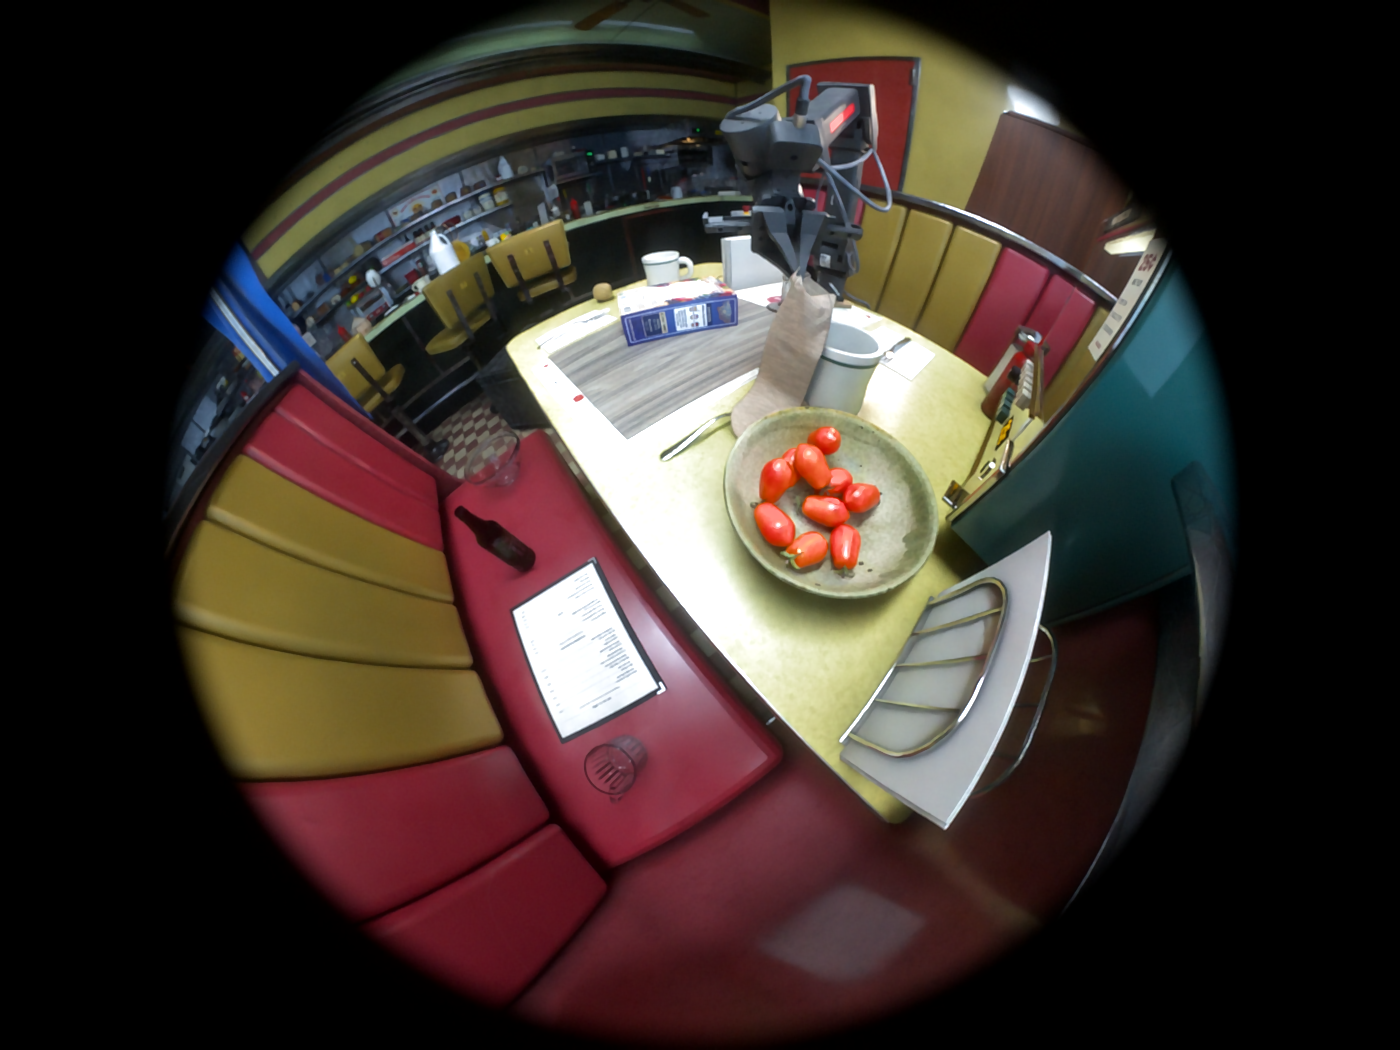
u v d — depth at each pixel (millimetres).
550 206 2033
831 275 449
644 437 324
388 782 127
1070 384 73
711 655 870
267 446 142
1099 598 80
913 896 54
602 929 124
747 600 226
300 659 116
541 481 687
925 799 65
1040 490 106
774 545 207
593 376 401
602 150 1746
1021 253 295
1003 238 312
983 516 153
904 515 210
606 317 531
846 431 244
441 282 788
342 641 187
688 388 361
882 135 628
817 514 222
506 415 1412
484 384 1202
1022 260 303
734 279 528
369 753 132
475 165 1151
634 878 234
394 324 1035
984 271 408
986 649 102
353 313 1334
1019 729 102
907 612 205
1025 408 139
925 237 474
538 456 735
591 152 1561
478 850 145
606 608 510
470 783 219
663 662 462
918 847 88
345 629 201
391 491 440
